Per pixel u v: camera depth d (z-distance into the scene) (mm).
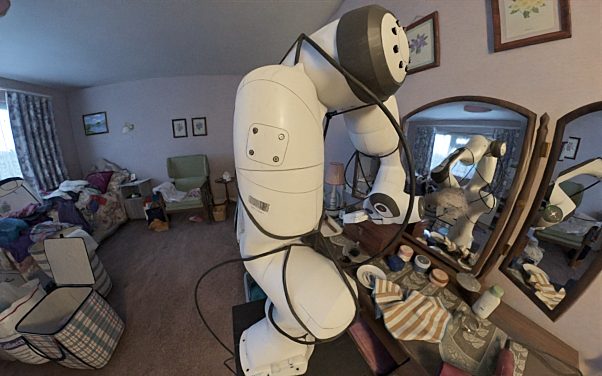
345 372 249
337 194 1221
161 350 556
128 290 864
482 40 272
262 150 125
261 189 136
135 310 734
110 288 806
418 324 287
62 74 855
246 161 133
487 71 292
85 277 489
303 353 254
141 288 920
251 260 217
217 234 1837
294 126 123
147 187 2085
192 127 2247
